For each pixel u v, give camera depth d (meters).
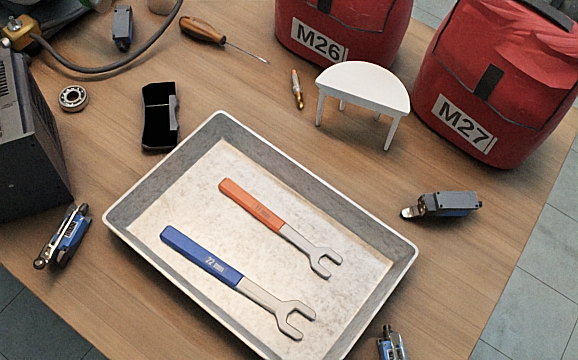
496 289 0.718
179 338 0.654
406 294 0.705
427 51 0.785
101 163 0.773
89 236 0.714
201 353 0.647
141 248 0.677
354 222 0.733
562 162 0.837
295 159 0.801
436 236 0.753
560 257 1.723
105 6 0.783
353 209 0.722
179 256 0.705
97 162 0.773
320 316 0.678
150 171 0.721
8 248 0.695
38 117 0.652
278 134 0.822
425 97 0.814
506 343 1.563
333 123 0.840
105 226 0.723
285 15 0.853
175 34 0.914
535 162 0.832
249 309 0.676
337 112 0.852
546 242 1.748
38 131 0.624
